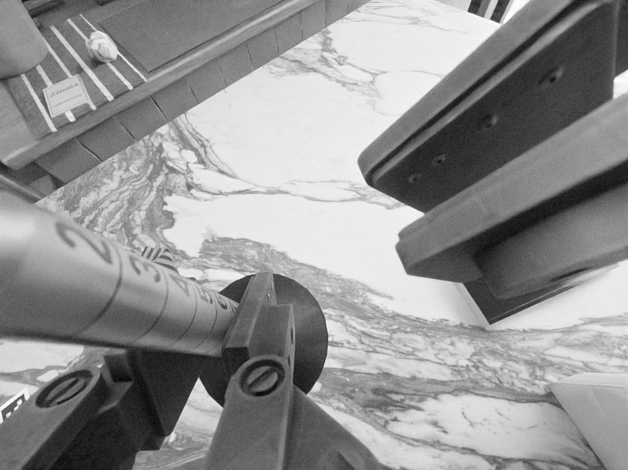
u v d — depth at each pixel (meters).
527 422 0.322
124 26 0.685
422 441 0.323
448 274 0.052
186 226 0.493
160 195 0.531
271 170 0.534
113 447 0.059
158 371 0.069
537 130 0.050
